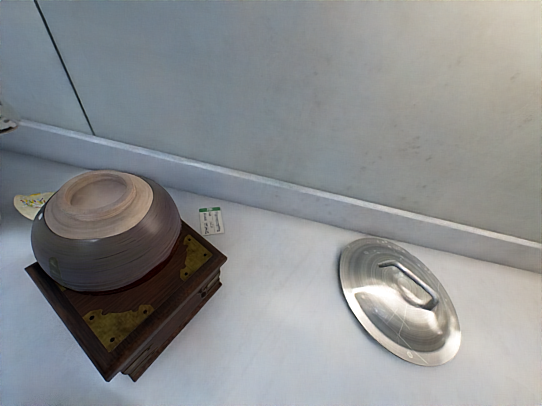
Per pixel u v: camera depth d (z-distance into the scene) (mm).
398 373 284
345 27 227
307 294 333
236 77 277
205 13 234
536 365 328
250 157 365
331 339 296
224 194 418
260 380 250
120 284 184
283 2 219
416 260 414
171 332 250
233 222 401
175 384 234
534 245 409
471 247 434
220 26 241
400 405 261
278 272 349
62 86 317
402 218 401
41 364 224
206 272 229
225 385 241
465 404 275
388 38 229
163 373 238
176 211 225
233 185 397
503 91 249
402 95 266
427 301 339
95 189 185
